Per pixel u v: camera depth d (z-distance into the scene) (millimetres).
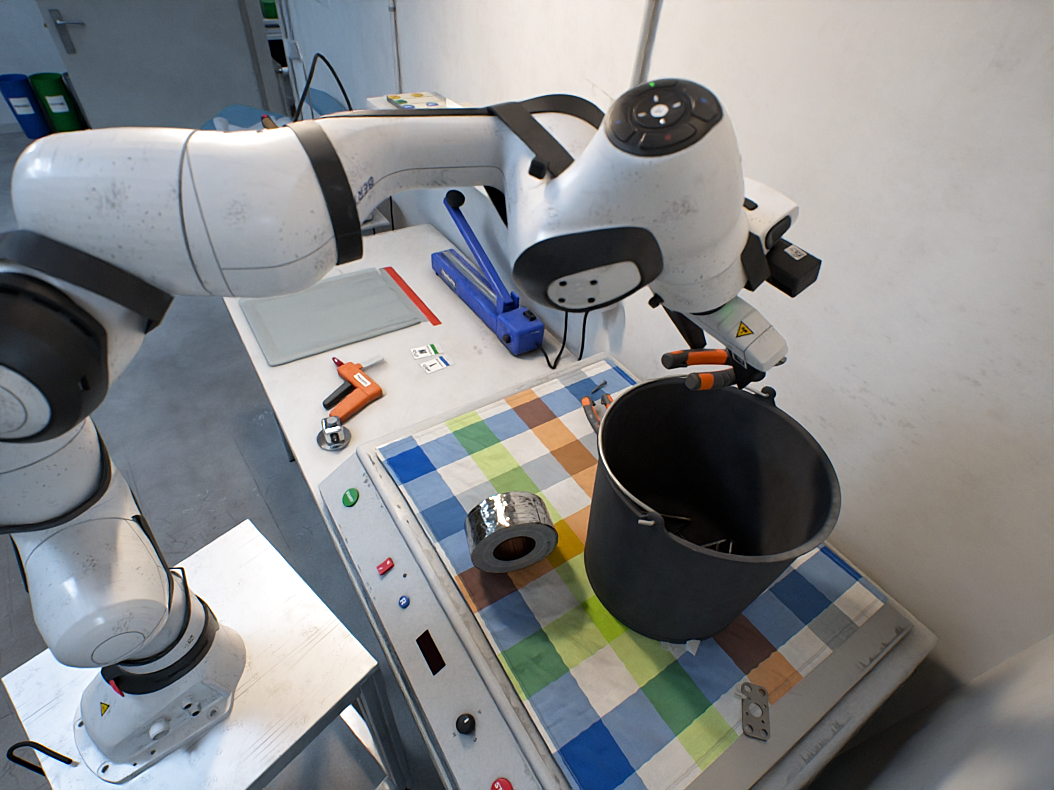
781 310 904
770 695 726
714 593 637
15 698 782
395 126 408
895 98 673
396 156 418
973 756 573
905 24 641
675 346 1141
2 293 323
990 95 599
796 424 724
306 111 2842
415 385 1315
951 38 611
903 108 670
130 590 533
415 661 794
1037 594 726
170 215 327
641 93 344
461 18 1392
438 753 764
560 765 652
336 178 361
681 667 745
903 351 765
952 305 696
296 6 2422
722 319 496
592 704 703
